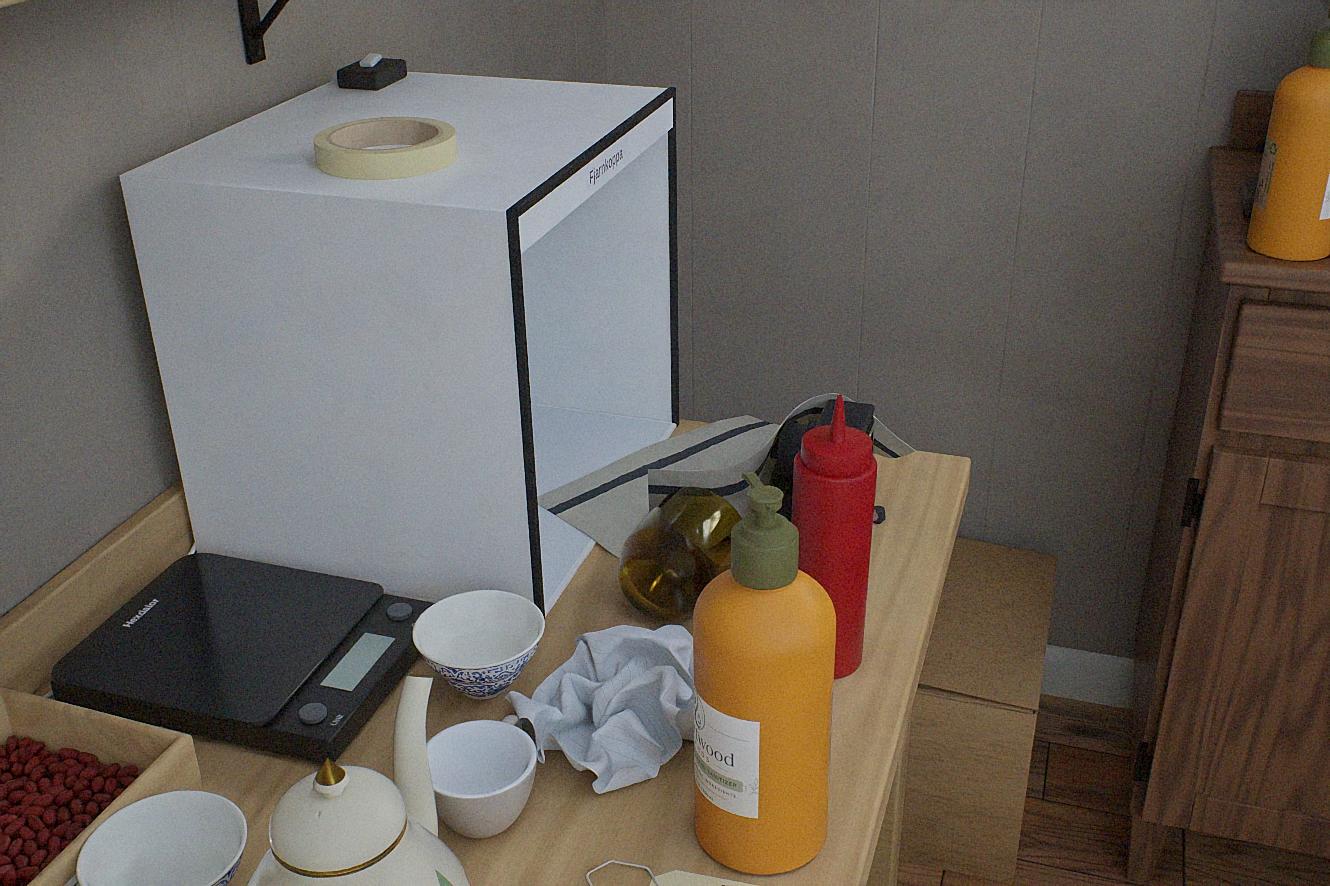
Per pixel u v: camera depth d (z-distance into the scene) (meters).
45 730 0.879
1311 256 1.329
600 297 1.266
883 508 1.140
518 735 0.840
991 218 1.839
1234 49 1.654
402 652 0.953
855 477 0.883
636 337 1.274
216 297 0.978
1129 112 1.723
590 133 1.035
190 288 0.982
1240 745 1.598
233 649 0.949
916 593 1.050
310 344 0.971
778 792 0.766
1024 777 1.707
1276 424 1.405
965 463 1.232
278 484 1.041
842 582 0.918
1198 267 1.783
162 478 1.088
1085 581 2.042
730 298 2.013
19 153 0.900
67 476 0.984
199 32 1.059
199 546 1.098
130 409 1.040
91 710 0.861
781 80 1.843
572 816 0.842
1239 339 1.378
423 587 1.043
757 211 1.938
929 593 1.050
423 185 0.925
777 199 1.921
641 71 1.898
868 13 1.768
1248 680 1.556
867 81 1.808
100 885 0.754
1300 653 1.521
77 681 0.920
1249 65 1.656
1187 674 1.568
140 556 1.046
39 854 0.792
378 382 0.968
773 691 0.735
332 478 1.022
